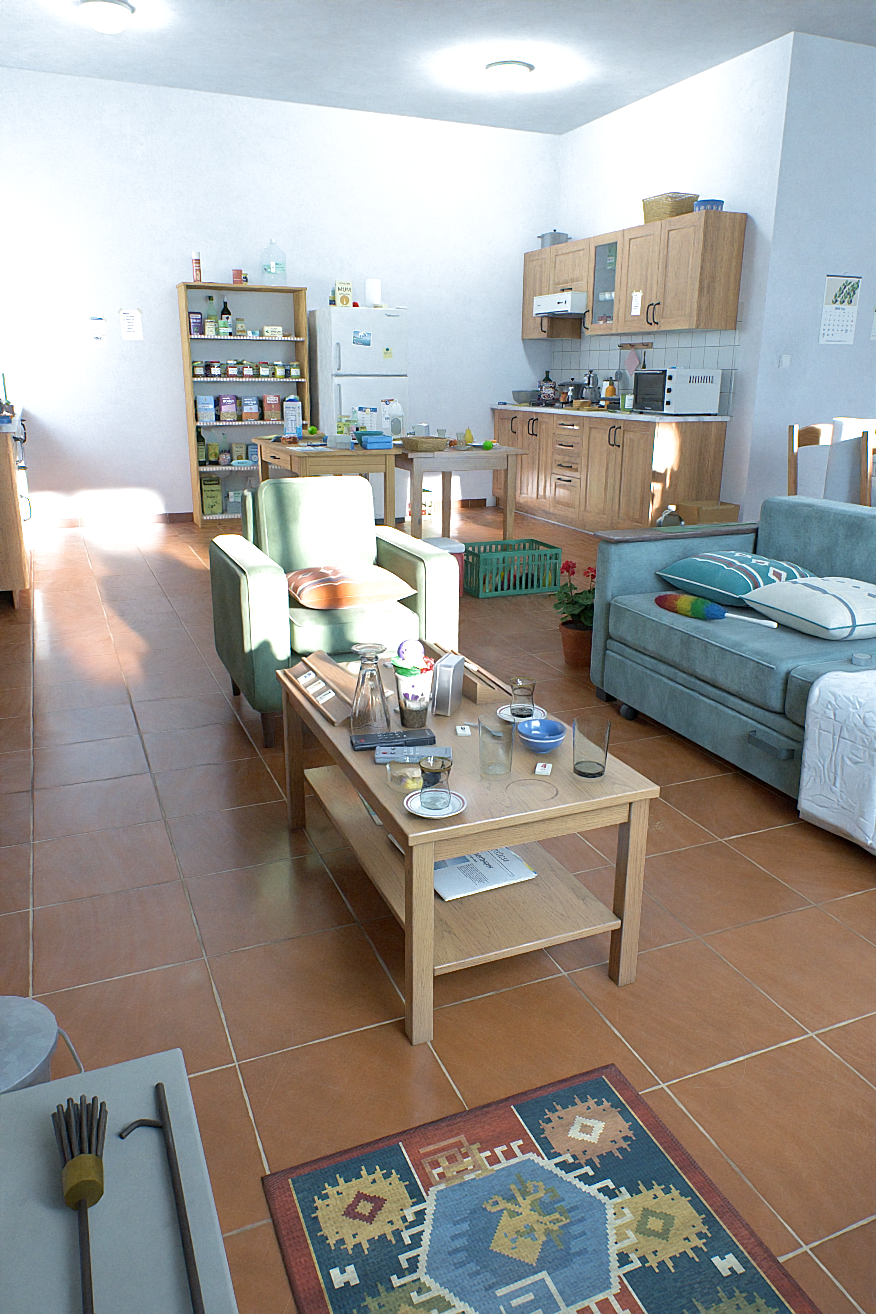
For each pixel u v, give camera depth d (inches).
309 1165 55.04
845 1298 47.63
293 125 272.24
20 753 114.11
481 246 304.34
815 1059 64.23
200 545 251.51
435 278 301.20
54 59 235.35
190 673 144.91
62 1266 36.24
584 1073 62.48
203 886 85.03
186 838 93.73
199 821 97.30
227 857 90.14
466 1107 59.72
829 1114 59.46
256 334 272.71
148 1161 41.06
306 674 87.98
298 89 258.04
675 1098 60.64
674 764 112.70
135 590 199.29
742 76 227.36
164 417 280.11
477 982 71.98
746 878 87.27
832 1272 49.00
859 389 247.53
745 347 236.29
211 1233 37.67
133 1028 66.61
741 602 115.93
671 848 92.66
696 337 252.82
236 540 124.91
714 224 227.84
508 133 297.75
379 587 114.55
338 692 81.87
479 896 72.95
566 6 198.20
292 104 270.61
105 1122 42.31
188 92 259.38
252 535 126.87
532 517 306.39
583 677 144.79
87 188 256.08
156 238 266.13
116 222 261.07
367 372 272.11
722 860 90.47
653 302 248.11
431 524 290.23
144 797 102.65
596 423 262.20
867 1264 49.46
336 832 95.24
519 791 65.97
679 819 98.74
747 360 236.13
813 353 238.28
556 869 77.04
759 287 229.58
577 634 147.00
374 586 114.50
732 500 246.88
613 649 127.34
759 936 78.25
